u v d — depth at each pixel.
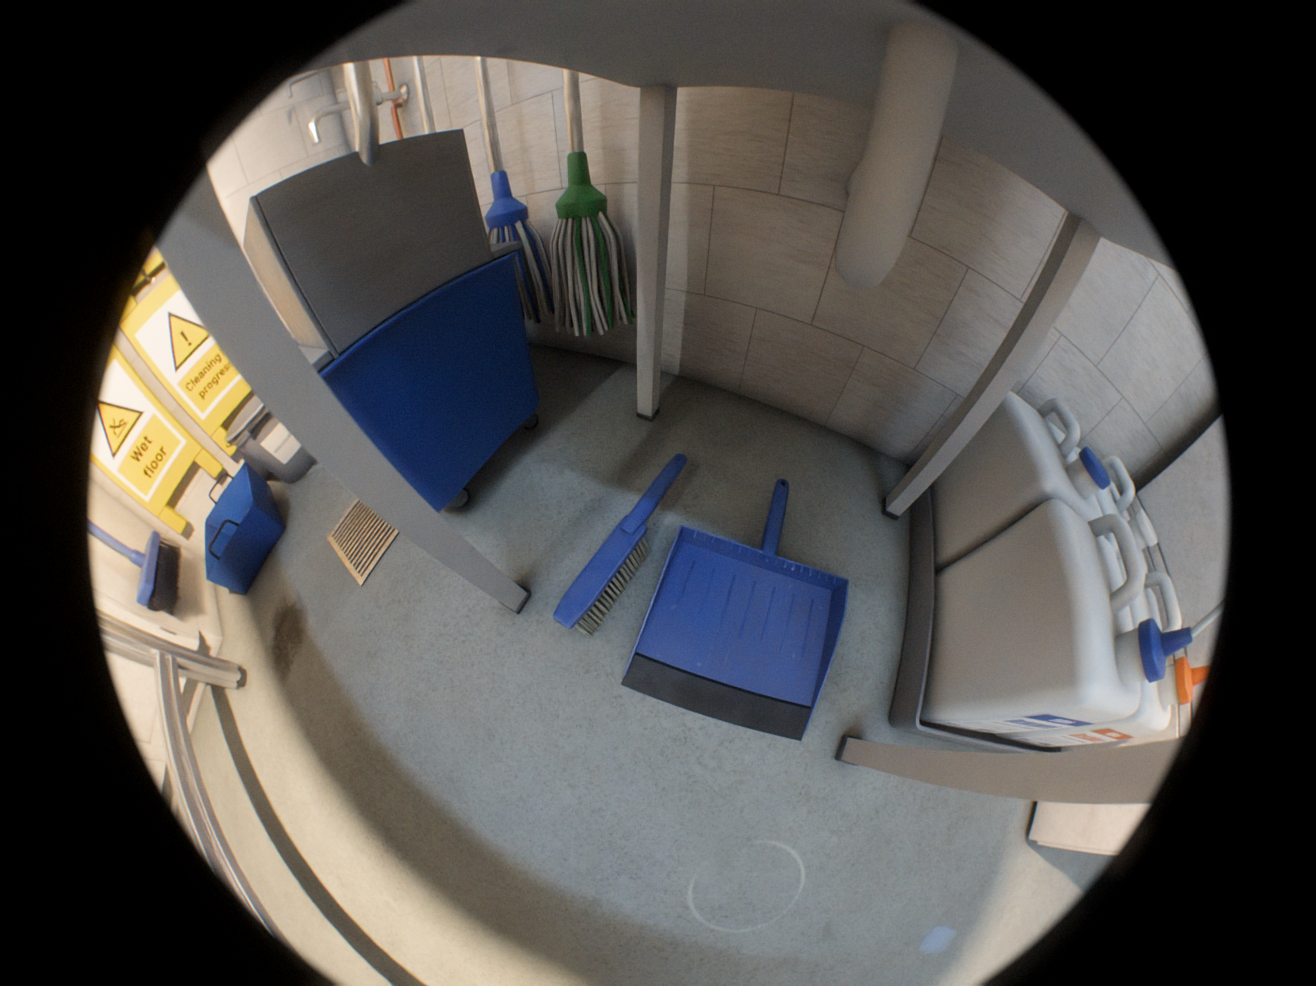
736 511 0.474
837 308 0.390
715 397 0.620
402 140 0.095
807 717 0.311
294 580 0.375
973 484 0.327
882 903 0.147
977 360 0.309
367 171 0.093
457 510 0.471
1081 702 0.078
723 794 0.271
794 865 0.209
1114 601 0.094
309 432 0.092
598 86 0.196
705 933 0.160
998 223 0.147
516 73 0.167
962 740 0.225
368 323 0.185
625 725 0.317
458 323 0.278
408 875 0.160
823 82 0.078
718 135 0.239
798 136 0.202
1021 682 0.147
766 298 0.436
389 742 0.268
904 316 0.338
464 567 0.254
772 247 0.360
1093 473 0.143
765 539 0.392
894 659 0.345
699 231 0.383
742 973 0.113
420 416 0.291
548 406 0.605
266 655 0.283
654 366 0.475
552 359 0.707
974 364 0.317
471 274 0.250
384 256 0.161
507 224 0.366
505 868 0.201
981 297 0.239
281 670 0.278
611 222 0.359
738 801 0.265
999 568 0.233
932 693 0.265
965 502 0.338
